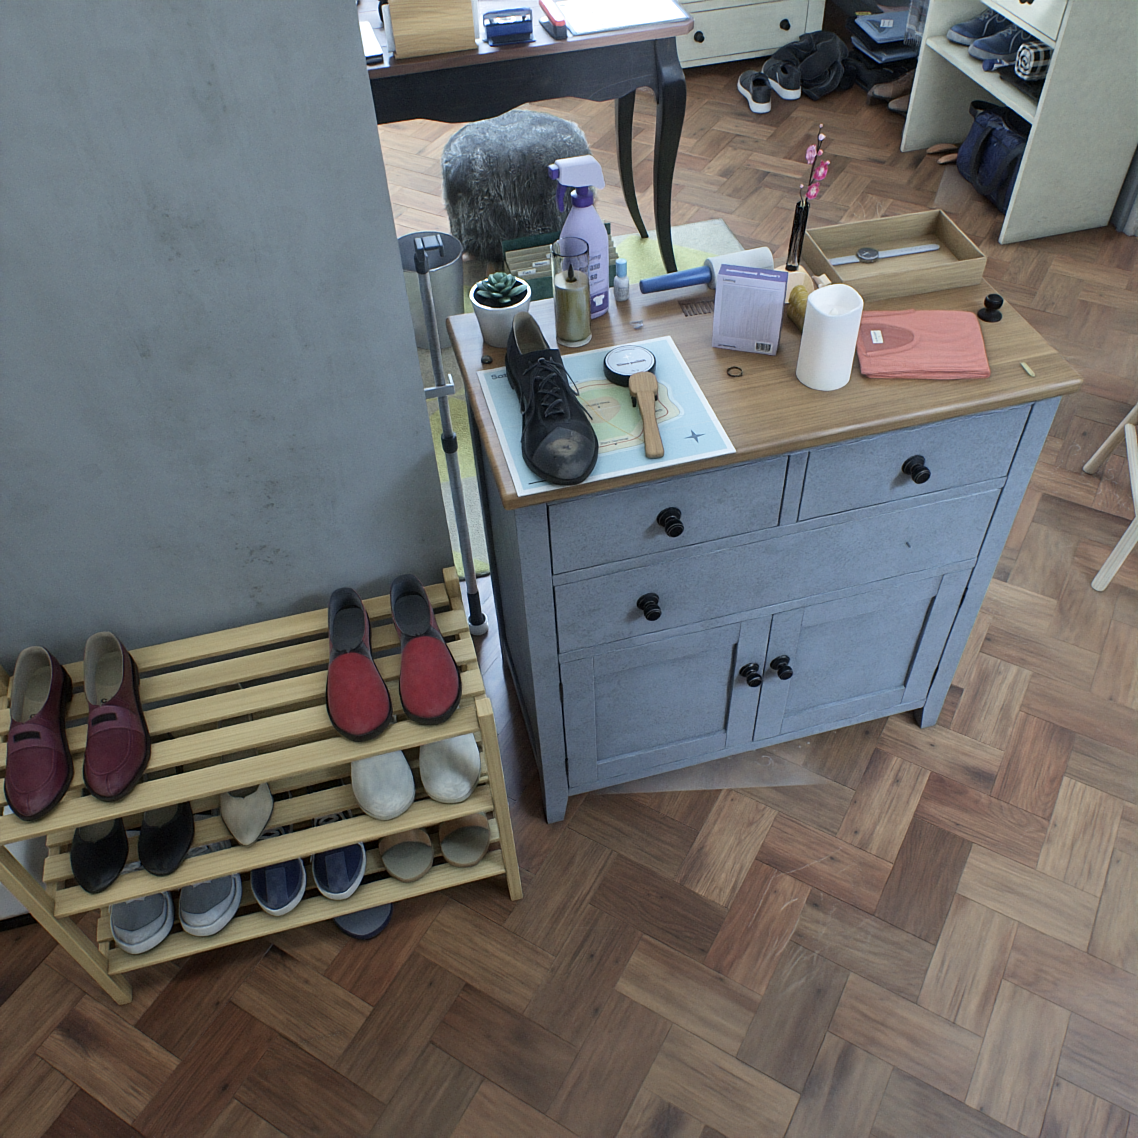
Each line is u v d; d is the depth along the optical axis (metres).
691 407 1.453
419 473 1.527
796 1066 1.690
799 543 1.592
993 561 1.761
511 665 2.111
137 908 1.732
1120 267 3.248
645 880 1.918
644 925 1.860
